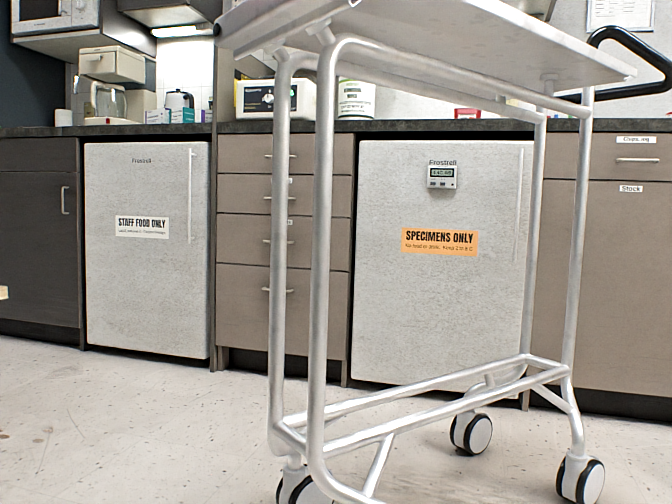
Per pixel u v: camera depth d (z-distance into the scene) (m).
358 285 1.693
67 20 2.148
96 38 2.203
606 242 1.466
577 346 1.513
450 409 0.904
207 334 1.892
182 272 1.877
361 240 1.677
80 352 2.047
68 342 2.147
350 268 1.712
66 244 2.011
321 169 0.682
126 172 1.908
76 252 2.001
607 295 1.478
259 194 1.758
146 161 1.879
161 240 1.891
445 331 1.625
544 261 1.519
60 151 1.981
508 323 1.569
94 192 1.957
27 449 1.230
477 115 1.939
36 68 2.476
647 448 1.349
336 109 2.264
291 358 1.860
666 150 1.401
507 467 1.234
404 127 1.597
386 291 1.668
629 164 1.431
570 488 1.046
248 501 1.056
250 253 1.787
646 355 1.461
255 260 1.784
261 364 1.897
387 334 1.680
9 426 1.350
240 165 1.769
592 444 1.369
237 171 1.774
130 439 1.312
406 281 1.647
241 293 1.811
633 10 1.899
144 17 2.263
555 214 1.499
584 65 0.931
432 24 0.761
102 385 1.691
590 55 0.888
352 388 1.756
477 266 1.580
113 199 1.935
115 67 1.954
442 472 1.203
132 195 1.909
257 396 1.651
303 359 1.847
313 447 0.721
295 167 1.713
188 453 1.252
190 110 1.872
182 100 2.281
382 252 1.660
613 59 0.943
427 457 1.276
